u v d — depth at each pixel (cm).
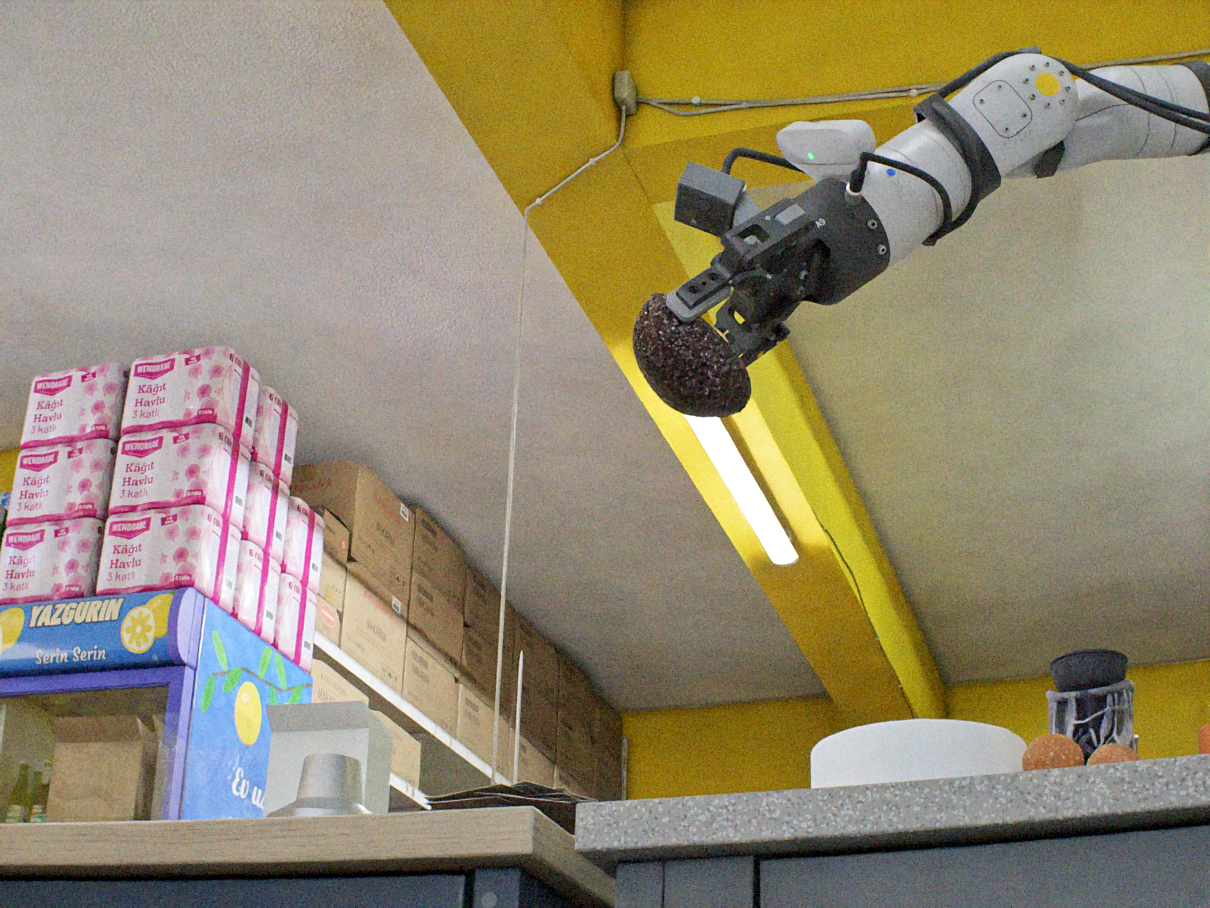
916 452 557.6
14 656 443.4
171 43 388.4
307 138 420.2
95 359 519.0
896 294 475.2
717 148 353.4
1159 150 128.7
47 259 470.0
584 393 529.8
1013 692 738.4
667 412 453.1
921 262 460.7
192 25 382.8
